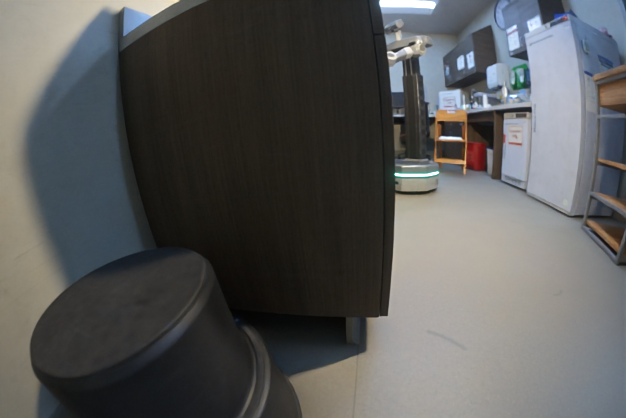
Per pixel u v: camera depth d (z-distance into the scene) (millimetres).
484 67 2380
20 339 167
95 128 341
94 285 243
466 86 3458
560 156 1066
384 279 463
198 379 192
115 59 340
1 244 158
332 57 312
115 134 399
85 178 336
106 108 358
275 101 358
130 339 157
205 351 207
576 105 775
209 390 203
